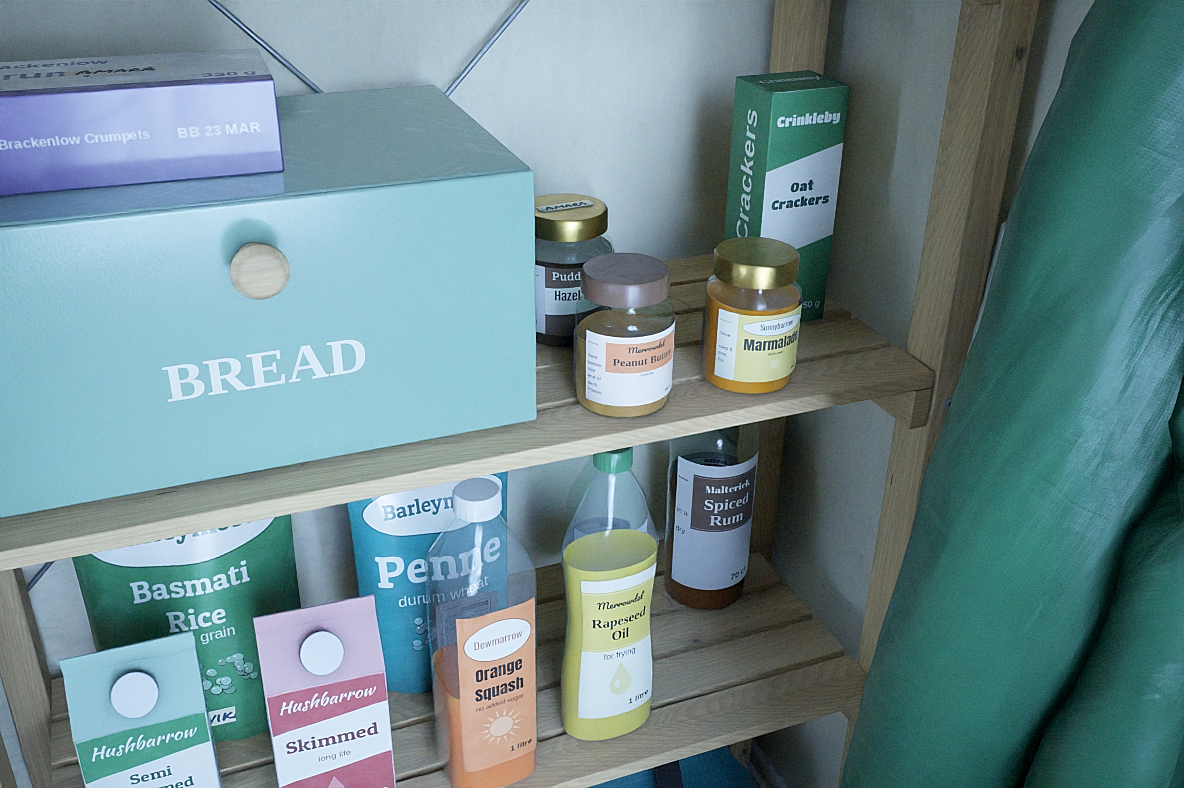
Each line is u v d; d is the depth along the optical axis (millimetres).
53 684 1076
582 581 937
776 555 1369
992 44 810
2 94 672
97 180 706
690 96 1092
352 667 872
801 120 917
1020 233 615
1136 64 544
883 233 1066
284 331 736
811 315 1009
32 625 1034
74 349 692
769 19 1087
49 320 679
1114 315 589
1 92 676
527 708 942
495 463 809
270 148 732
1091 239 584
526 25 1003
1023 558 650
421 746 1015
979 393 646
